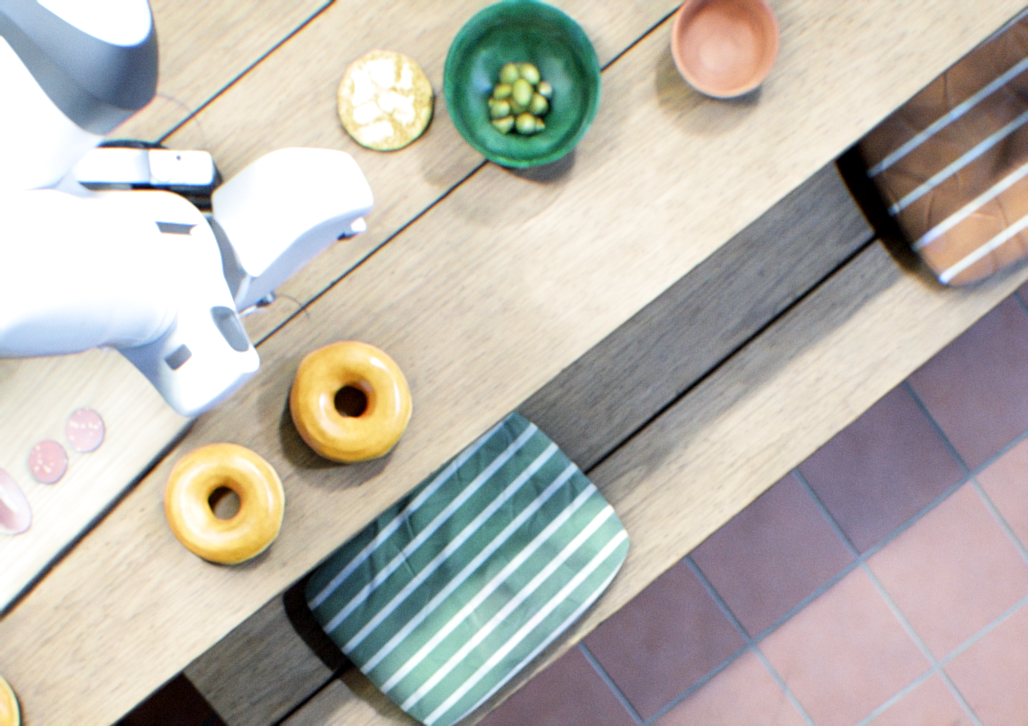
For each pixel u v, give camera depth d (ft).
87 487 3.837
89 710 3.985
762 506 6.480
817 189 4.857
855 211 4.874
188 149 3.778
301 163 2.692
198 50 3.742
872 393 4.969
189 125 3.769
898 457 6.478
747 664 6.585
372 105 3.739
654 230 3.868
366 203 2.795
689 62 3.767
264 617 4.979
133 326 2.572
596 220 3.856
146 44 2.273
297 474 3.917
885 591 6.567
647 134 3.830
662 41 3.796
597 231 3.861
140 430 3.821
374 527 4.786
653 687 6.579
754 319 4.911
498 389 3.910
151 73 2.316
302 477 3.919
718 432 4.962
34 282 2.299
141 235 2.516
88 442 3.809
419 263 3.850
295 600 4.975
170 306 2.596
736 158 3.851
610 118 3.819
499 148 3.759
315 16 3.757
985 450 6.493
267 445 3.901
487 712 5.072
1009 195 4.708
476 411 3.916
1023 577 6.590
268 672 5.008
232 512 3.924
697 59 3.779
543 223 3.851
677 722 6.610
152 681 3.982
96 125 2.308
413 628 4.834
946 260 4.783
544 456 4.788
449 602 4.821
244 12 3.733
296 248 2.841
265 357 3.866
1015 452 6.501
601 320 3.896
